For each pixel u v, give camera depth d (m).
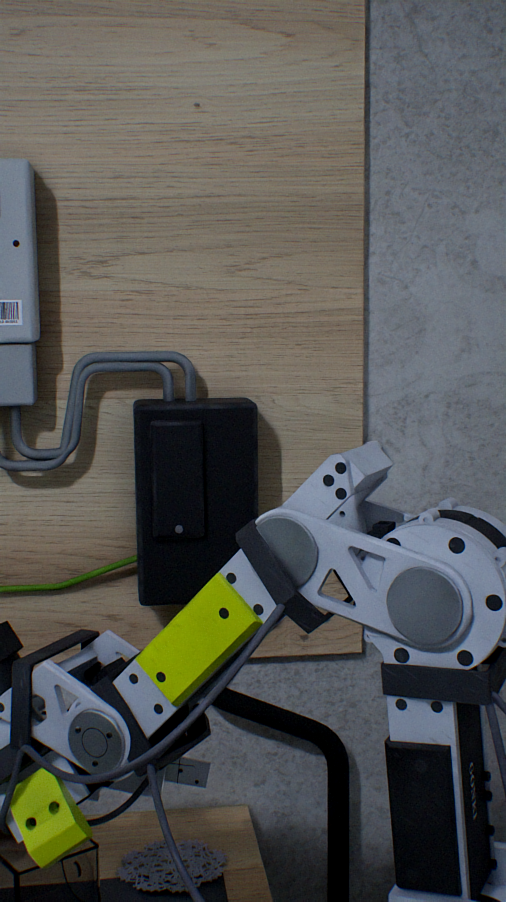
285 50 1.062
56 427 1.084
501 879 0.641
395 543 0.575
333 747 1.139
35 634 1.111
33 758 0.666
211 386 1.099
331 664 1.176
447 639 0.562
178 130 1.060
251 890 1.004
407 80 1.099
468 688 0.561
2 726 0.716
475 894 0.602
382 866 1.217
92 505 1.100
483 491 1.170
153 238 1.071
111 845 1.092
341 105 1.076
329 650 1.154
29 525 1.095
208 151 1.066
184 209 1.071
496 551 0.560
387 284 1.125
